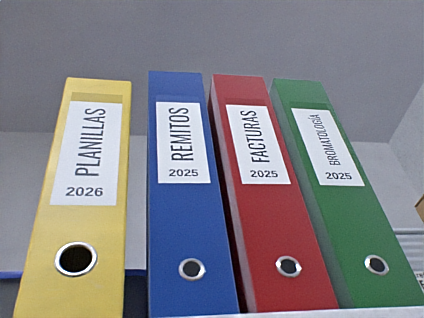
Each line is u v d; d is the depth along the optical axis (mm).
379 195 1391
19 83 1231
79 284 336
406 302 380
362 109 1459
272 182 458
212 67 1268
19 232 1103
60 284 333
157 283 357
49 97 1278
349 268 396
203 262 377
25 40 1139
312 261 394
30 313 314
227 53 1240
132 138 1413
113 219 384
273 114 545
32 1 1067
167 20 1145
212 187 441
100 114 482
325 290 375
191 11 1135
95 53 1191
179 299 349
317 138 525
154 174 443
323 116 560
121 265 353
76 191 399
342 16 1197
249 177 459
